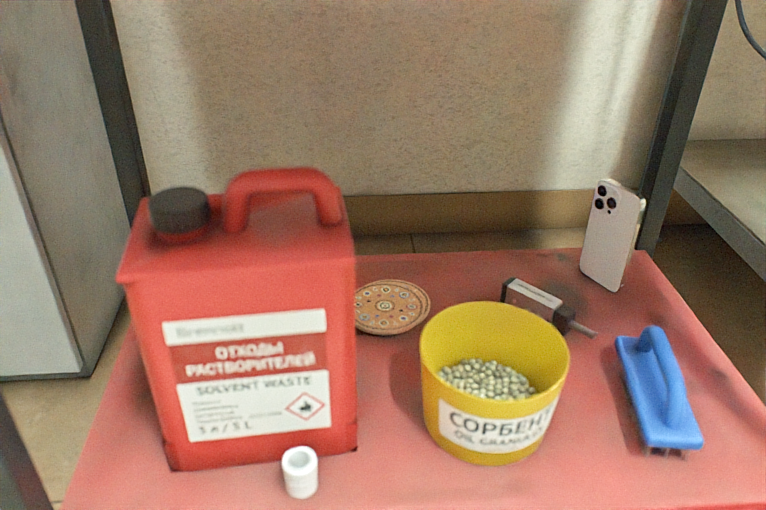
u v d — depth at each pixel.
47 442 0.867
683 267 1.227
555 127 1.219
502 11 1.091
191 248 0.519
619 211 0.813
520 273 0.902
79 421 0.898
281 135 1.183
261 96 1.139
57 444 0.864
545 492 0.605
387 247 1.276
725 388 0.720
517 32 1.113
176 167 1.202
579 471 0.625
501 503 0.595
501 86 1.165
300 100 1.149
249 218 0.559
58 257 0.871
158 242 0.526
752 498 0.602
